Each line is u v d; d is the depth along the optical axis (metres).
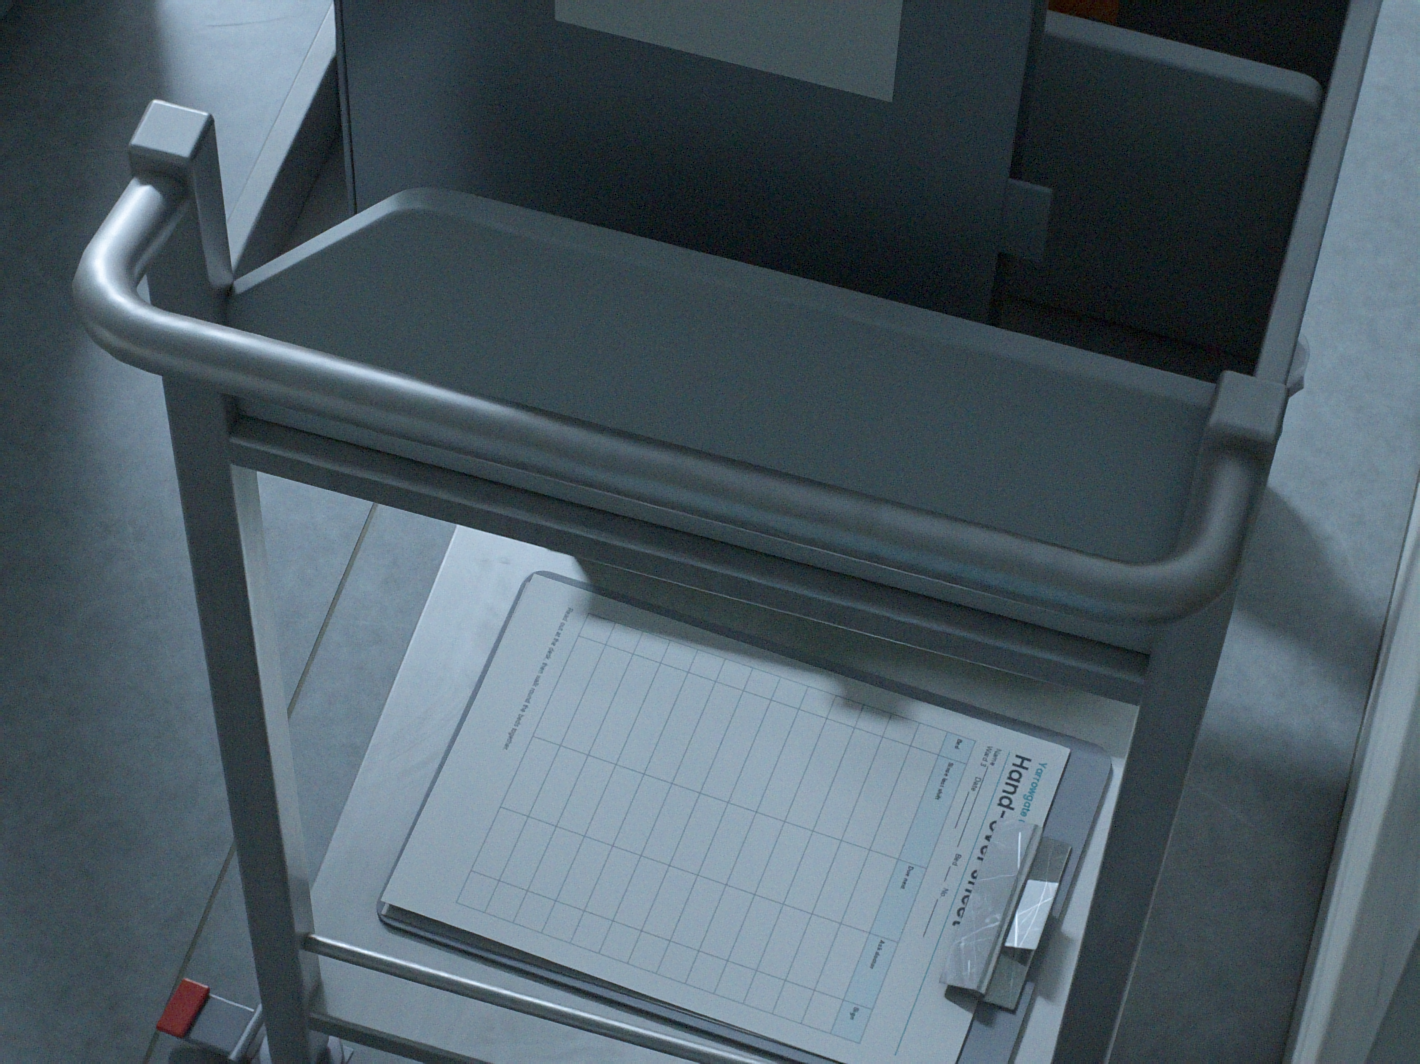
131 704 2.198
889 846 1.928
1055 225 1.455
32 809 2.157
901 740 1.962
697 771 1.948
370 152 1.398
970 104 1.278
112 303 1.266
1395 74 2.488
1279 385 1.271
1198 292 1.463
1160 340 1.491
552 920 1.897
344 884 1.912
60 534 2.261
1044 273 1.481
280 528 2.268
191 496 1.494
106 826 2.153
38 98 2.446
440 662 1.986
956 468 1.349
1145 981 2.116
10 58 2.465
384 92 1.366
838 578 1.426
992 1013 1.878
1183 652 1.377
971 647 1.420
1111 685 1.413
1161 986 2.114
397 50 1.344
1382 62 2.493
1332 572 2.269
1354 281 2.391
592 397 1.379
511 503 1.441
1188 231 1.435
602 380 1.369
